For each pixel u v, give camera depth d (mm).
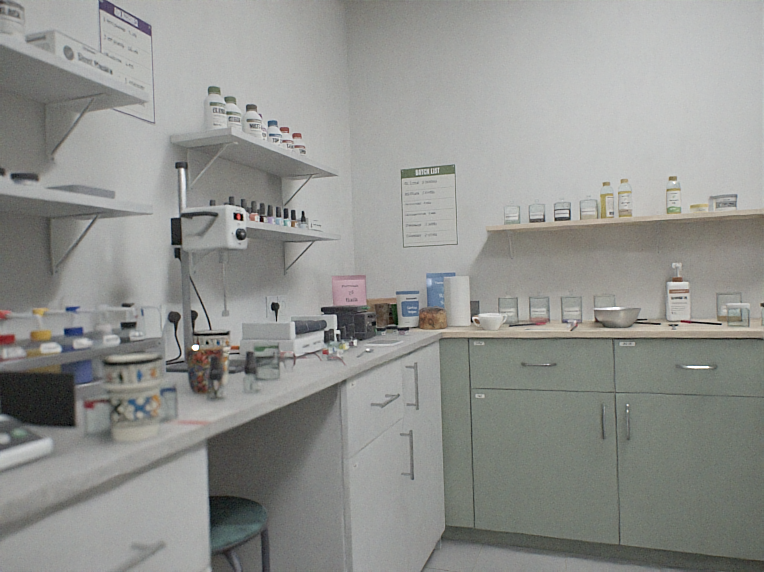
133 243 1692
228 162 2153
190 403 1123
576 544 2383
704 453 2167
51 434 916
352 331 1980
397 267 3186
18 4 1146
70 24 1506
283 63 2569
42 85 1292
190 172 1919
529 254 2949
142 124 1741
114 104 1441
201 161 2002
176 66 1894
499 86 2983
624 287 2802
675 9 2706
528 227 2723
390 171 3189
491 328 2458
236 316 2172
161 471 870
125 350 1305
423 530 2164
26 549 661
